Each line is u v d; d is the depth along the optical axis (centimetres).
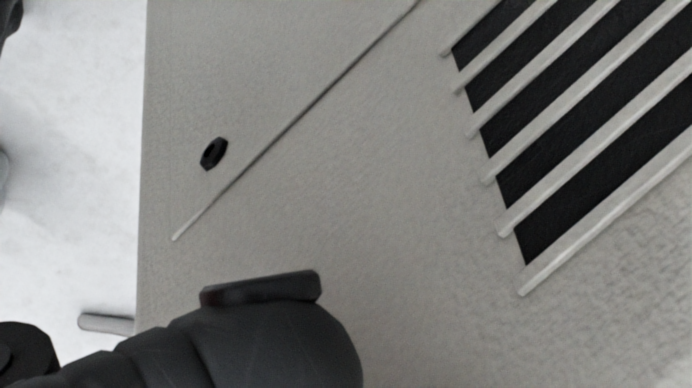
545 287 14.9
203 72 26.6
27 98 41.0
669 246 13.7
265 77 24.0
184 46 28.3
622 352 13.4
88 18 39.6
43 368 12.5
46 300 45.8
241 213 21.9
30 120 41.5
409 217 17.9
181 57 28.1
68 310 46.2
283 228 20.5
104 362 9.0
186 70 27.4
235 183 22.8
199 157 24.4
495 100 17.6
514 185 16.3
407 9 21.2
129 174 43.1
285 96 22.9
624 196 14.5
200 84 26.3
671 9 15.7
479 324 15.5
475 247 16.4
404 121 19.4
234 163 23.0
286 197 21.0
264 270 20.2
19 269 44.9
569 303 14.4
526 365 14.4
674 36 15.5
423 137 18.8
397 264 17.5
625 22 16.4
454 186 17.5
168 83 28.1
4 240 44.1
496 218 16.4
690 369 12.6
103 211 43.8
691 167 14.1
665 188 14.2
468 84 18.5
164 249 23.6
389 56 20.9
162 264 23.3
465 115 18.2
